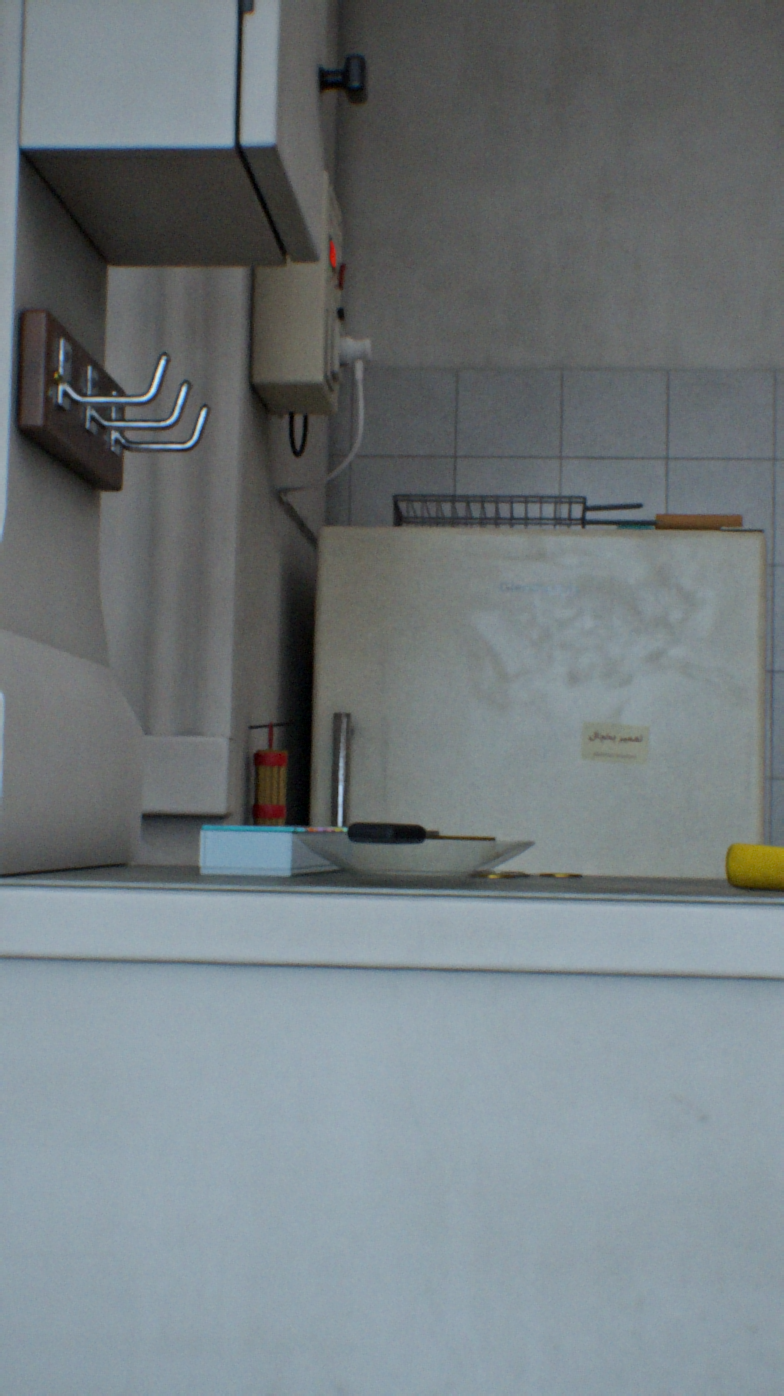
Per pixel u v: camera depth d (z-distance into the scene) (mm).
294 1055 862
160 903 863
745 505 3115
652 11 3185
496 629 2577
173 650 2150
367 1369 851
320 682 2590
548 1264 848
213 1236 860
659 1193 847
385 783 2575
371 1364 851
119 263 1169
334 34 3147
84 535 1128
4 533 960
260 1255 858
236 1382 855
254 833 987
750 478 3117
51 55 972
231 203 1050
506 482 3145
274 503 2534
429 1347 850
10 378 966
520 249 3175
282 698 2647
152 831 2170
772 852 942
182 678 2155
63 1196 865
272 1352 855
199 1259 859
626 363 3151
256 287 2303
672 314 3151
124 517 2165
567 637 2570
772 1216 843
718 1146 846
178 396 1061
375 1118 858
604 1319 845
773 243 3146
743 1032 849
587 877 1110
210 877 956
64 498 1079
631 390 3140
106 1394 859
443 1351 849
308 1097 860
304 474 2850
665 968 845
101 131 968
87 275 1124
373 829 877
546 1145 852
